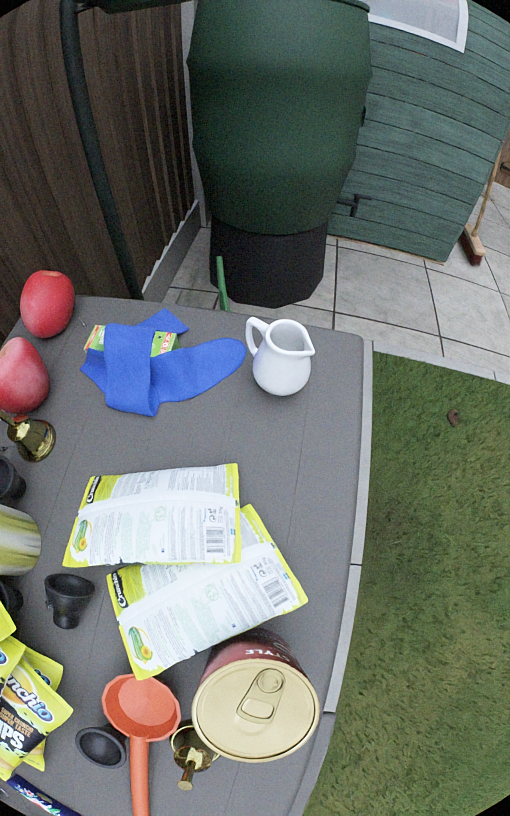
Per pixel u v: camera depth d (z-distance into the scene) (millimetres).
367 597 767
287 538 304
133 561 242
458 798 329
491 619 709
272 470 335
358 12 339
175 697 207
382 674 664
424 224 1251
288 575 252
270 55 445
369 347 1142
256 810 160
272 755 135
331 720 236
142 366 351
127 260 537
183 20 578
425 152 954
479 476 922
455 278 1373
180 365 359
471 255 1442
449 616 728
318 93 532
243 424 358
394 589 774
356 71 491
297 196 804
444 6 300
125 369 353
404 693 622
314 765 208
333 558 295
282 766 193
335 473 335
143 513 261
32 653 224
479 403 1037
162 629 225
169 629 224
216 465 336
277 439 351
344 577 288
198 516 261
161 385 370
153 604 240
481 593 751
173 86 773
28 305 359
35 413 358
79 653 241
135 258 946
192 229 1356
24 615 252
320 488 327
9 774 96
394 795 434
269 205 832
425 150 947
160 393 369
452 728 548
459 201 1090
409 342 1164
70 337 411
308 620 268
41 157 436
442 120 805
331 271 1330
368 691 642
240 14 359
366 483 914
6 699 160
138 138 723
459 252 1491
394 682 641
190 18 570
